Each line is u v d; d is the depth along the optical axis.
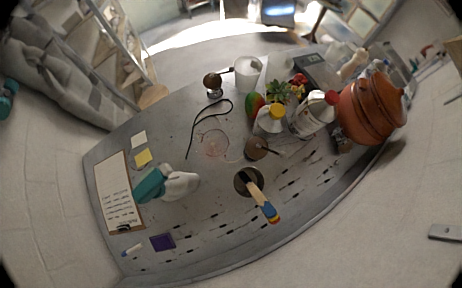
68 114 0.385
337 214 0.269
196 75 1.549
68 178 0.312
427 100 0.230
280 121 0.312
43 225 0.120
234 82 0.486
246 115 0.456
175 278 0.273
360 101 0.316
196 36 1.746
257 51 1.653
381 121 0.271
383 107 0.245
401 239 0.078
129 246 0.347
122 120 0.827
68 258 0.148
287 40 1.741
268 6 1.258
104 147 0.430
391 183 0.194
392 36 0.889
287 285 0.155
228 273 0.264
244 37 1.730
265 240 0.326
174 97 0.473
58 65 0.231
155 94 1.021
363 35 1.302
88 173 0.403
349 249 0.149
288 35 1.779
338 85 0.439
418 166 0.139
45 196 0.173
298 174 0.413
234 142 0.435
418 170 0.133
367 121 0.312
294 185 0.405
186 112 0.458
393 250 0.077
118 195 0.385
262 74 0.496
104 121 0.616
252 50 1.656
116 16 0.698
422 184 0.103
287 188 0.403
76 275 0.134
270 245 0.290
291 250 0.251
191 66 1.587
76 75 0.364
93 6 0.257
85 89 0.450
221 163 0.421
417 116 0.259
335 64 0.531
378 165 0.303
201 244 0.363
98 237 0.329
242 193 0.363
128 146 0.431
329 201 0.322
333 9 0.943
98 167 0.406
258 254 0.280
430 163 0.105
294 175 0.412
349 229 0.193
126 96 1.150
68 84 0.328
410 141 0.224
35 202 0.122
